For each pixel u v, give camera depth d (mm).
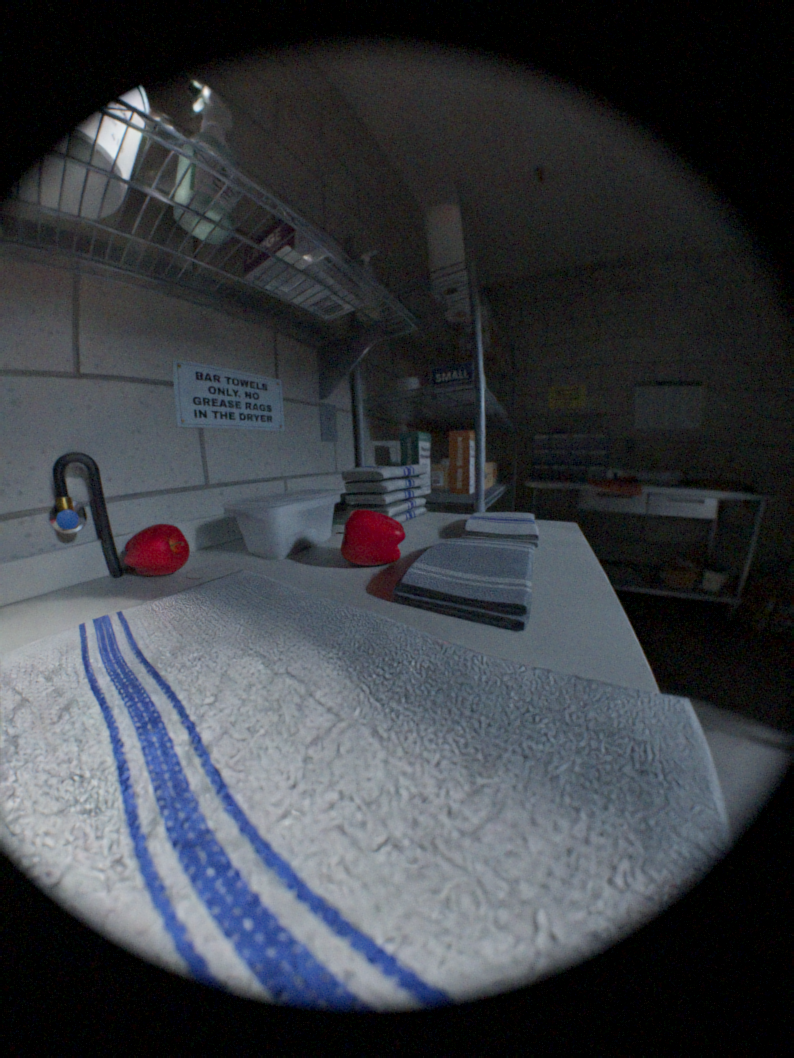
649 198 780
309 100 461
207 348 453
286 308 588
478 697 136
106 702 124
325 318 582
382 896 54
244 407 539
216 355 471
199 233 277
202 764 98
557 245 1340
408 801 86
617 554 1840
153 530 321
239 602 264
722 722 604
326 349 674
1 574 226
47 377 257
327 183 607
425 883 57
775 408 960
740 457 1178
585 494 1488
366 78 493
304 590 300
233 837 70
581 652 163
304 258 370
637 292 1319
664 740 82
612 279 1387
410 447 896
